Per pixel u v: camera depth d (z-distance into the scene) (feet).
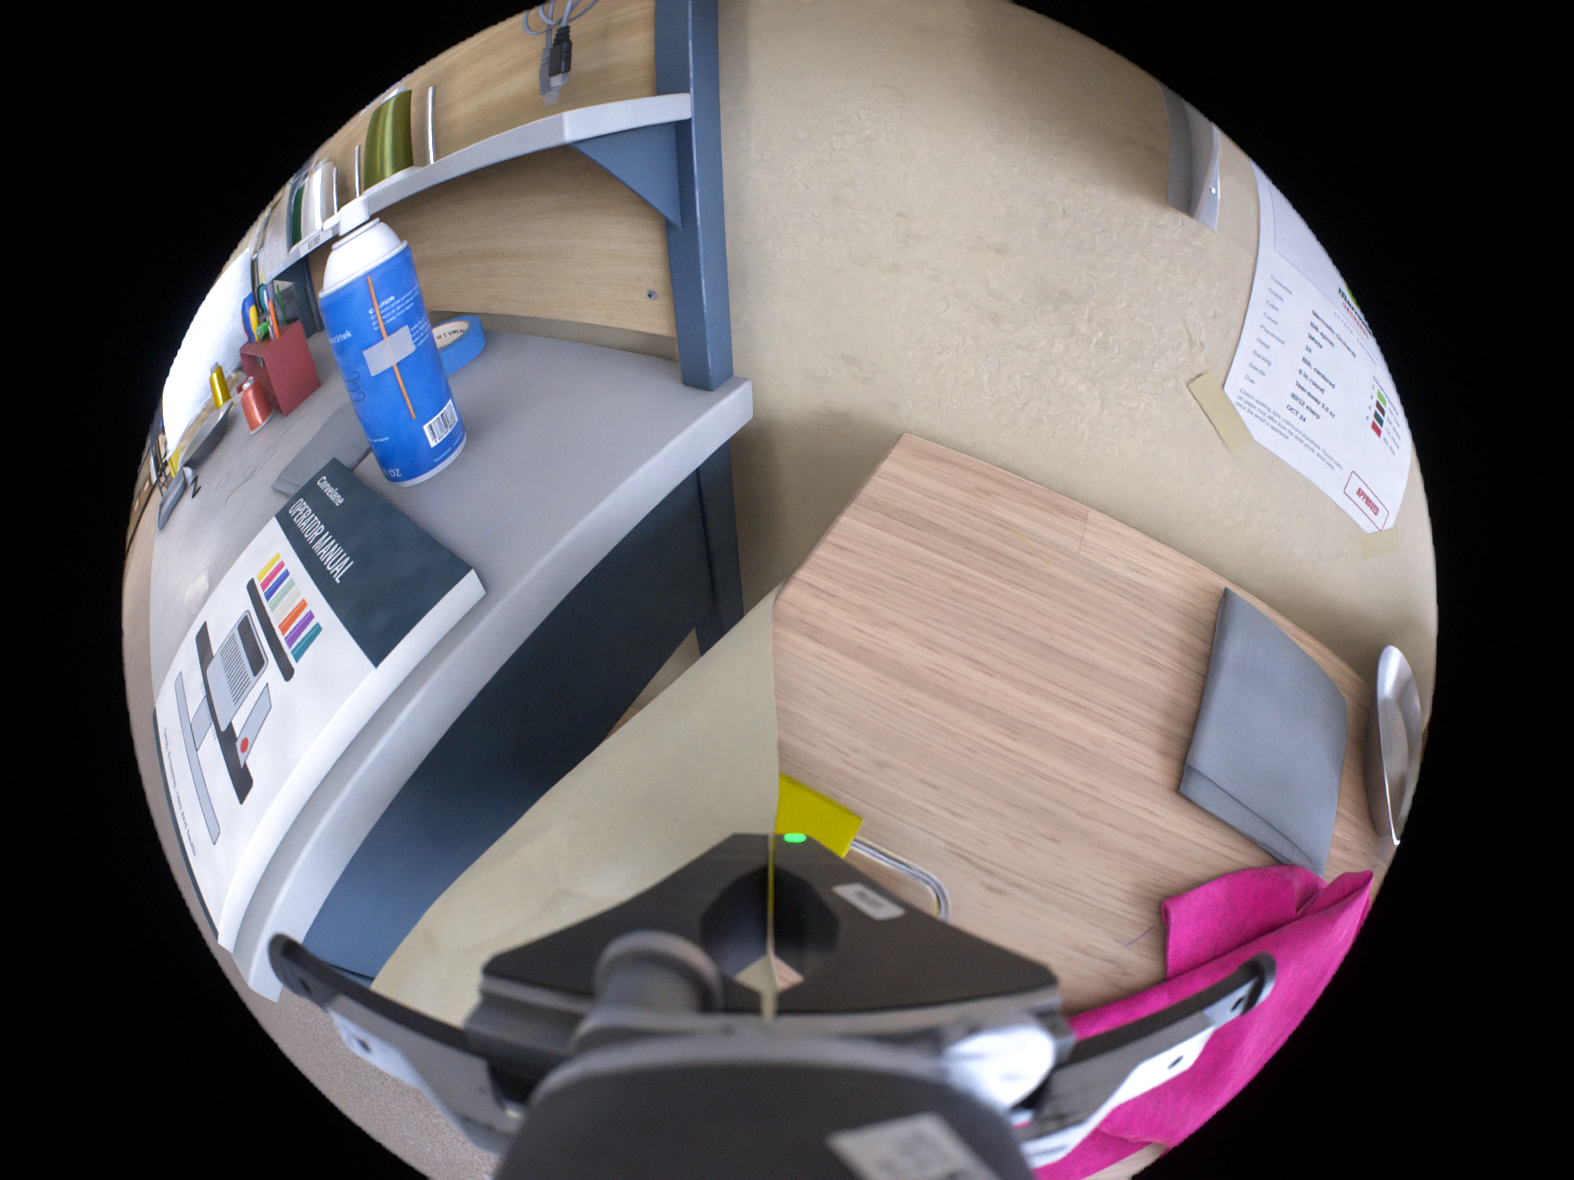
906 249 0.842
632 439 1.040
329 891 0.595
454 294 1.332
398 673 0.708
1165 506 0.904
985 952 0.253
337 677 0.654
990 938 0.521
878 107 0.635
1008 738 0.667
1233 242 0.464
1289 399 0.580
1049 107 0.484
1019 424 0.984
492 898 0.526
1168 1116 0.272
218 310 2.179
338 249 0.575
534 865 0.562
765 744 0.553
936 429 1.099
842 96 0.641
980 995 0.212
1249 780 0.569
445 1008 0.392
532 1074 0.167
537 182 0.905
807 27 0.518
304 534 0.847
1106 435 0.889
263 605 0.739
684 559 1.342
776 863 0.400
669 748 0.634
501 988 0.202
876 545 0.862
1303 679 0.641
